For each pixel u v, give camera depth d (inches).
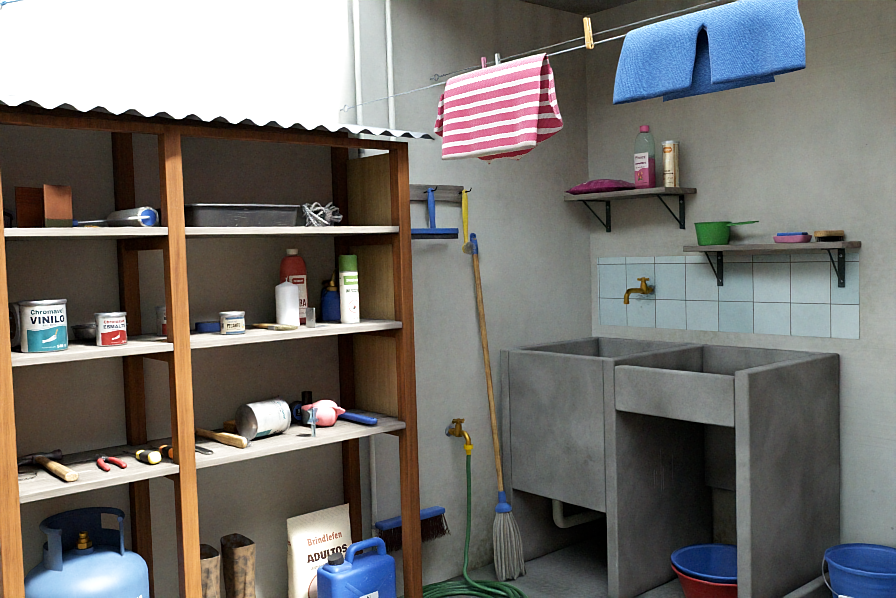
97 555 88.90
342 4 118.29
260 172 110.71
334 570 103.57
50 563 86.48
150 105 101.27
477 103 96.06
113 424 99.20
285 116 112.90
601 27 148.32
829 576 114.10
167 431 103.38
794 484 111.74
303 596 107.72
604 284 150.87
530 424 132.41
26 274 92.86
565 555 141.56
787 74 123.54
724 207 132.38
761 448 106.24
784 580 110.55
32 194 84.07
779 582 109.73
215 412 107.33
